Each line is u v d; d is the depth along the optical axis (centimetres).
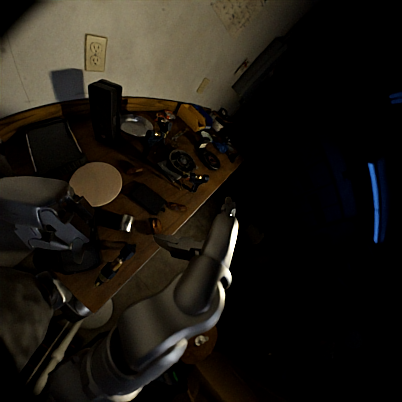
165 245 15.4
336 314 96.2
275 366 66.9
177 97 52.7
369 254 149.1
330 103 116.0
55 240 8.5
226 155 76.0
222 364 55.7
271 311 161.5
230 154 76.6
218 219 15.1
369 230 143.9
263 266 120.0
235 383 32.3
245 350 96.4
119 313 59.4
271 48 37.9
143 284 81.8
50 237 8.2
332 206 222.9
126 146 33.1
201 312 6.1
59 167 16.1
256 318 134.4
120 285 19.2
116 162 29.3
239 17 17.5
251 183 287.5
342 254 231.0
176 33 19.2
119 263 14.3
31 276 8.9
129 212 27.2
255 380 33.0
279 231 317.3
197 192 45.0
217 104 85.8
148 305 6.2
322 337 80.3
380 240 97.6
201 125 68.0
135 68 24.8
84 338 33.3
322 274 117.5
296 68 81.6
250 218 171.4
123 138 33.3
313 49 47.2
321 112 144.9
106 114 20.2
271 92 128.3
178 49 25.9
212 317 6.0
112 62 18.0
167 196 36.1
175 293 7.4
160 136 31.6
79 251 9.1
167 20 13.6
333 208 222.9
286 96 169.7
